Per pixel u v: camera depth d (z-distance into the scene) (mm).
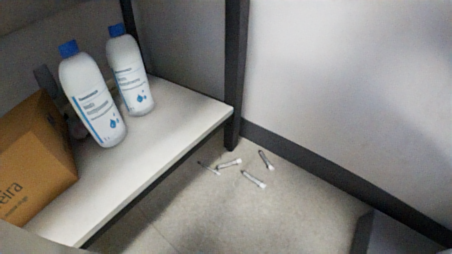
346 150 375
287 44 331
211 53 499
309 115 404
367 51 217
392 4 127
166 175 321
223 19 391
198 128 371
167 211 425
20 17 132
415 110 188
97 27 467
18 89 291
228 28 295
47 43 327
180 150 322
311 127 420
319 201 431
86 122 261
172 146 330
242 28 288
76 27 395
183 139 345
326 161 439
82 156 302
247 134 621
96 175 268
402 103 208
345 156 386
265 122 530
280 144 535
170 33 556
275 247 345
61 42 374
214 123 384
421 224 231
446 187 152
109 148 323
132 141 340
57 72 415
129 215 405
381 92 237
